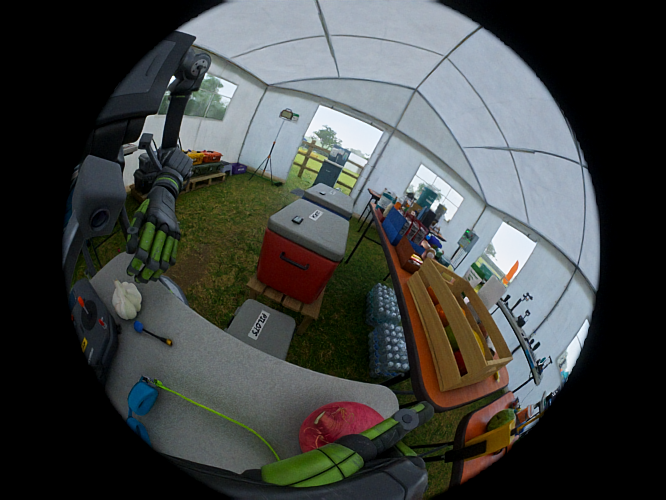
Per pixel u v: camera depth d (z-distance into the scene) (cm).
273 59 137.1
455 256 359.7
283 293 84.3
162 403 5.2
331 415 10.3
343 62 161.6
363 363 96.0
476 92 91.2
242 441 7.5
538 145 51.2
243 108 227.2
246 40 67.4
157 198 14.0
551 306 69.1
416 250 82.7
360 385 20.5
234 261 121.8
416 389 23.4
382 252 274.1
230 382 13.7
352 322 126.2
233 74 135.6
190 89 18.3
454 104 158.4
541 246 118.4
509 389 70.6
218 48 60.8
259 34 62.5
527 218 153.7
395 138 271.1
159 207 13.7
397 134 266.0
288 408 14.1
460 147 246.2
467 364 20.4
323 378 19.8
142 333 10.0
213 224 142.7
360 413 10.5
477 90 86.1
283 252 70.2
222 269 109.5
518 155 103.7
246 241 148.0
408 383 91.0
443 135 247.1
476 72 57.4
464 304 52.3
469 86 92.5
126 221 29.0
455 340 28.9
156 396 5.1
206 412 8.5
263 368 17.6
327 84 231.3
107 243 45.0
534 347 65.5
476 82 74.1
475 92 93.0
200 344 15.4
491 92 66.3
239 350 18.0
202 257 106.9
